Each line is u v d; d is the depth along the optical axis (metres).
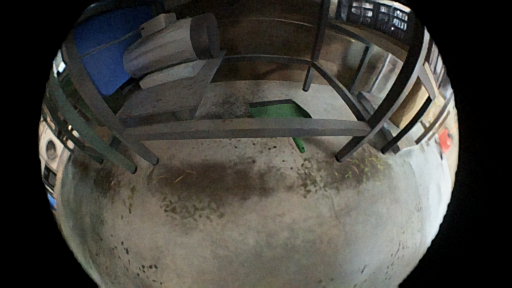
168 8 0.277
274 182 0.350
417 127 0.494
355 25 0.176
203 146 0.433
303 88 0.638
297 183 0.343
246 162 0.391
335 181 0.332
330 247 0.209
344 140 0.430
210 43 0.231
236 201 0.319
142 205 0.286
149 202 0.297
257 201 0.318
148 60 0.220
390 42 0.088
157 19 0.147
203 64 0.329
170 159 0.400
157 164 0.386
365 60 0.387
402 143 0.306
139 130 0.227
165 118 0.540
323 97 0.615
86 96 0.088
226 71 0.659
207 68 0.310
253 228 0.272
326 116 0.517
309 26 0.402
